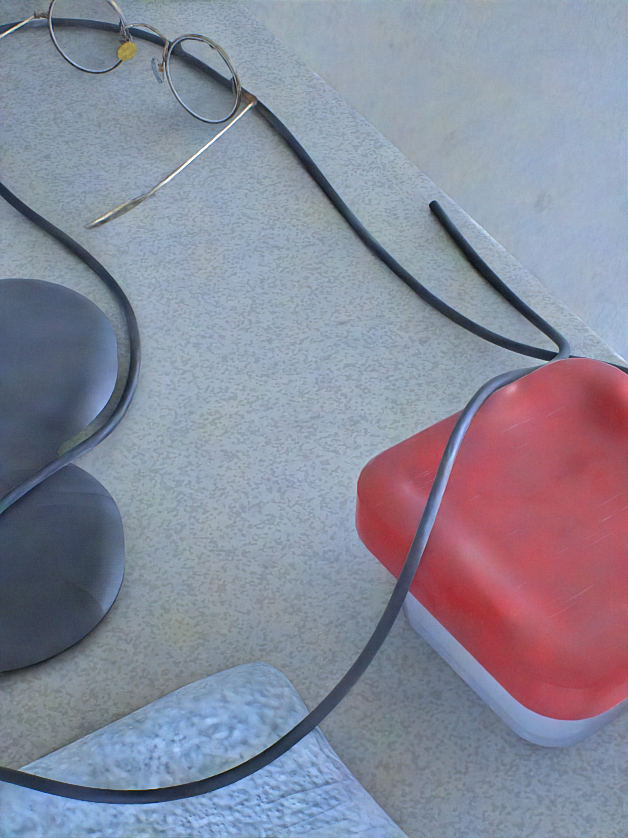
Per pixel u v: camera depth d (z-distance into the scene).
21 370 0.644
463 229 0.720
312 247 0.711
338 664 0.570
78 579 0.578
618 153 1.199
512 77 1.092
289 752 0.515
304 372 0.661
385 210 0.728
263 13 0.950
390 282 0.697
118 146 0.753
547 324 0.669
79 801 0.505
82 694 0.560
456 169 1.118
